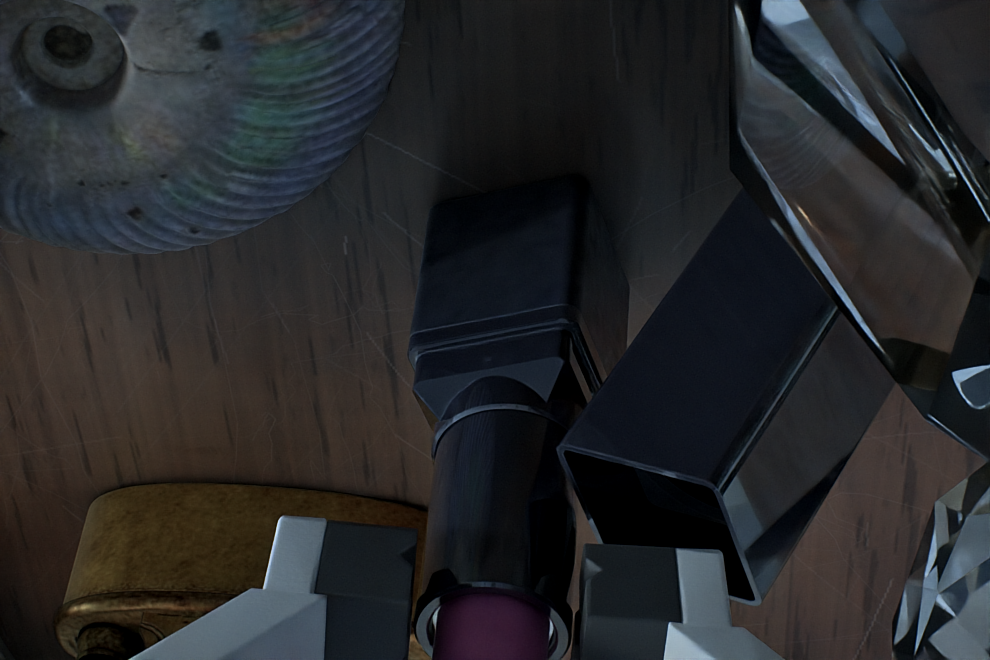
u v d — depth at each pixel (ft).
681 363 0.767
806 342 0.757
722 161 0.858
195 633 0.659
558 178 0.867
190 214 0.822
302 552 0.714
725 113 0.841
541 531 0.755
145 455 1.006
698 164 0.860
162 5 0.745
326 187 0.883
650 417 0.753
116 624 0.968
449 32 0.824
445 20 0.820
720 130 0.847
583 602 0.733
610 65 0.829
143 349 0.956
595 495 0.785
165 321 0.943
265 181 0.813
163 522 0.994
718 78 0.829
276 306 0.932
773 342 0.760
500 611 0.734
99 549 0.991
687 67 0.827
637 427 0.752
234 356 0.955
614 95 0.839
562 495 0.775
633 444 0.746
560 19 0.816
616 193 0.874
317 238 0.903
